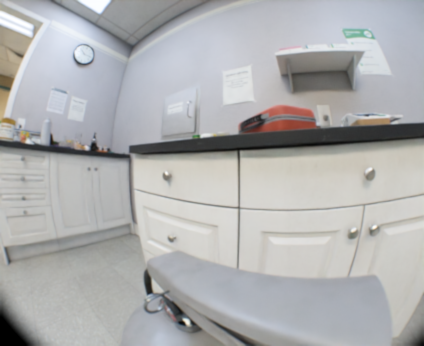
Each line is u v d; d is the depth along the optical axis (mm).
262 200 358
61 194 707
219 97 1063
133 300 450
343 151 287
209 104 1091
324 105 758
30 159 498
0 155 283
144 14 1339
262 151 373
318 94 782
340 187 281
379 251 197
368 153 256
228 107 1025
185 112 1153
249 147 369
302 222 308
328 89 755
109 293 433
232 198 391
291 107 388
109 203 1133
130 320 84
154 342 59
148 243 520
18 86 513
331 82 747
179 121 1168
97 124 1504
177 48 1354
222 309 51
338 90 725
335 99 733
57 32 758
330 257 261
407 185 189
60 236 596
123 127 1599
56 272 366
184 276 86
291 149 344
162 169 506
